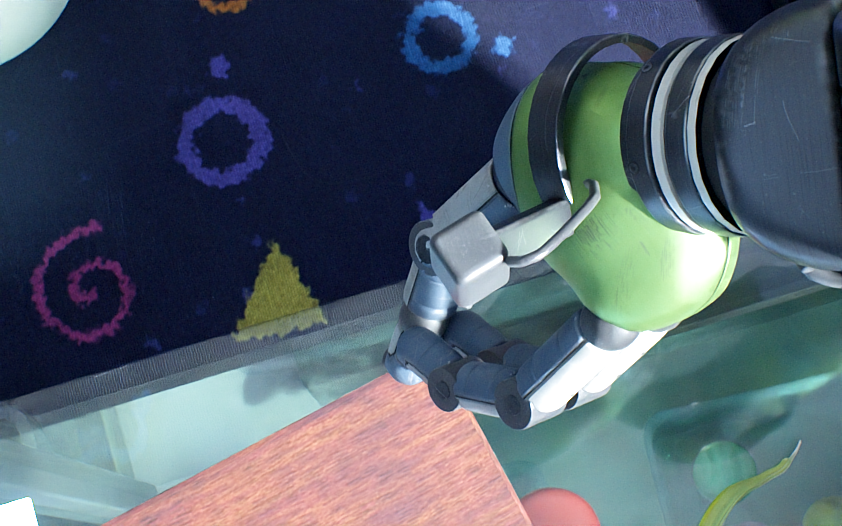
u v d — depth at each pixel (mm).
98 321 1693
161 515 702
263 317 1689
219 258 1701
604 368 585
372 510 697
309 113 1727
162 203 1714
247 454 704
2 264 1706
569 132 531
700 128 499
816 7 473
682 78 500
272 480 702
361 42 1740
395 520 696
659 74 509
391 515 697
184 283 1697
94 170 1722
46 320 1694
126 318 1692
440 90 1728
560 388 570
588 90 534
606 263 533
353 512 698
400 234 1701
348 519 697
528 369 577
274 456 704
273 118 1727
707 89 501
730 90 481
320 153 1719
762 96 477
